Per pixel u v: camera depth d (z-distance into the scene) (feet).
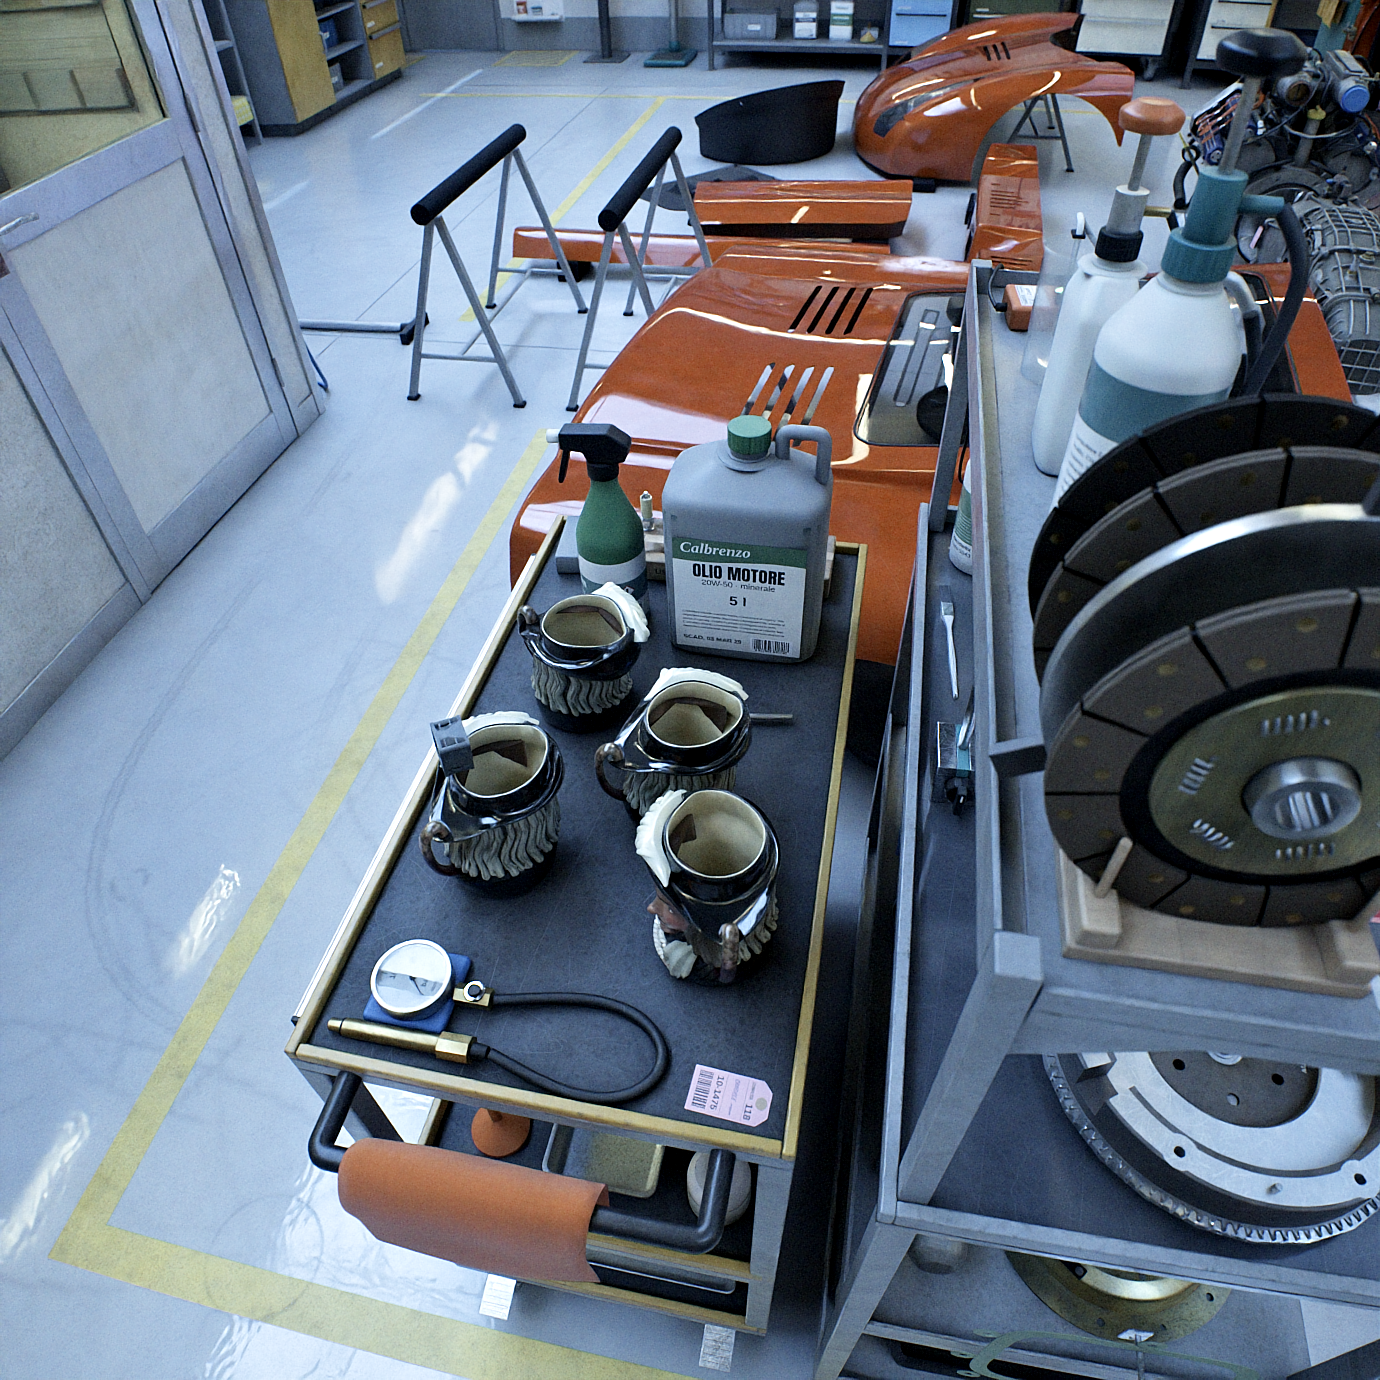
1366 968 1.436
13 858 6.719
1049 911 1.637
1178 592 1.314
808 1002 2.784
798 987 2.861
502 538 9.345
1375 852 1.372
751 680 3.807
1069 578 1.531
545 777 2.917
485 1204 2.442
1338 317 8.207
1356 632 1.114
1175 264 1.747
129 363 8.249
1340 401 1.413
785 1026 2.773
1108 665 1.430
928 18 21.925
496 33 26.110
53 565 7.710
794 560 3.471
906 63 18.701
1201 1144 2.174
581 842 3.265
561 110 21.188
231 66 19.628
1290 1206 2.067
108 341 7.977
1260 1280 2.092
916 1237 3.212
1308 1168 2.205
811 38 23.173
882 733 7.042
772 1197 2.748
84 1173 5.151
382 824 6.874
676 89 22.320
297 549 9.319
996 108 15.447
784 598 3.606
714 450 3.460
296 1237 4.915
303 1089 5.491
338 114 21.752
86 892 6.500
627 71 23.881
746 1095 2.630
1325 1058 1.446
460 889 3.140
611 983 2.886
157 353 8.568
